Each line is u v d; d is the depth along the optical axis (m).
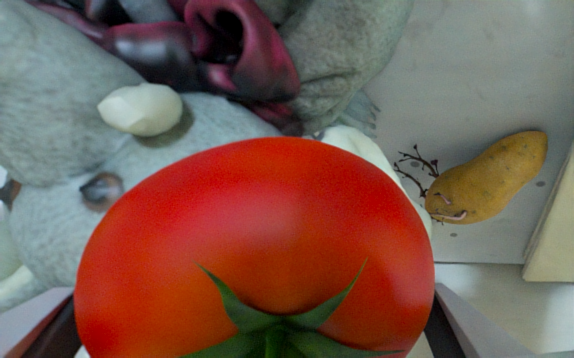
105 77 0.129
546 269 0.482
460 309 0.098
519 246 0.508
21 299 0.160
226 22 0.154
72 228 0.128
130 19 0.161
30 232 0.127
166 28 0.154
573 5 0.279
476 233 0.478
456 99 0.330
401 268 0.079
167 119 0.134
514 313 0.521
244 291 0.067
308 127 0.205
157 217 0.064
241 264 0.065
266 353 0.071
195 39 0.158
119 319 0.062
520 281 0.549
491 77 0.317
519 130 0.361
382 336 0.080
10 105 0.115
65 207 0.128
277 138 0.079
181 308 0.063
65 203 0.128
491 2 0.273
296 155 0.074
